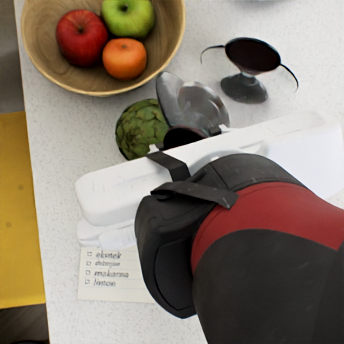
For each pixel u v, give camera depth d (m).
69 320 0.701
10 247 0.994
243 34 0.786
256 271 0.206
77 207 0.736
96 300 0.706
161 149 0.445
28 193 1.017
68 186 0.744
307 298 0.184
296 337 0.178
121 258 0.716
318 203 0.245
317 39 0.779
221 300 0.215
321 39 0.779
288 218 0.231
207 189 0.281
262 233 0.222
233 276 0.215
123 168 0.397
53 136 0.762
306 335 0.177
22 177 1.025
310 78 0.766
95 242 0.336
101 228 0.347
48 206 0.739
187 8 0.800
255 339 0.190
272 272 0.201
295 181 0.281
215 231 0.253
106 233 0.336
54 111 0.771
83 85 0.752
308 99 0.758
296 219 0.228
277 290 0.193
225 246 0.232
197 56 0.781
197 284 0.243
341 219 0.222
